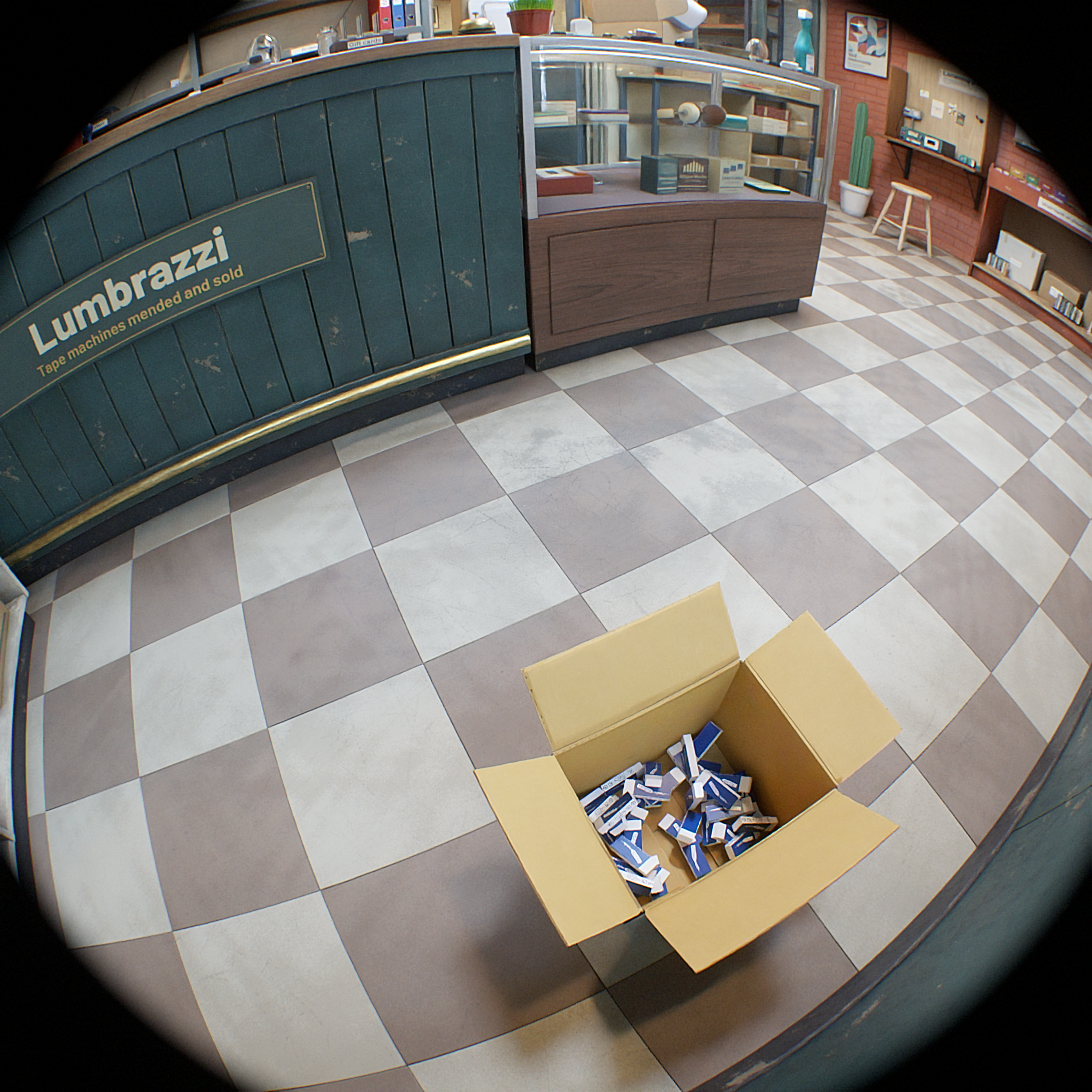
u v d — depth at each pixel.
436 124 0.899
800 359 1.595
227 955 0.558
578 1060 0.489
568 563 1.063
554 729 0.586
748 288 1.608
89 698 0.843
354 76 0.734
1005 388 1.582
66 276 0.684
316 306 1.069
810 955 0.563
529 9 0.804
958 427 1.377
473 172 1.019
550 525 1.130
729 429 1.337
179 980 0.507
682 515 1.140
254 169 0.784
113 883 0.597
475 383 1.467
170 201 0.730
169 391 0.997
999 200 2.215
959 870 0.591
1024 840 0.477
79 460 0.946
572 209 1.200
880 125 2.811
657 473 1.228
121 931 0.539
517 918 0.641
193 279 0.864
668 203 1.280
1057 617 0.898
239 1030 0.471
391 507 1.181
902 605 0.961
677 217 1.317
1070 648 0.838
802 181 3.431
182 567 1.083
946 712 0.797
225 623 0.981
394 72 0.764
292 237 0.924
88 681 0.870
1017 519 1.111
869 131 2.937
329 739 0.827
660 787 0.717
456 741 0.829
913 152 2.718
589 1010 0.543
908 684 0.845
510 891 0.669
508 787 0.520
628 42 0.883
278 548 1.112
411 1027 0.519
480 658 0.930
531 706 0.869
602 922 0.431
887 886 0.613
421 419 1.397
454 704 0.873
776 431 1.333
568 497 1.183
